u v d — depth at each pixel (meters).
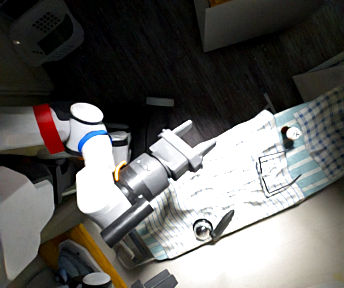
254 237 0.844
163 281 0.424
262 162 0.773
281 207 0.799
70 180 0.776
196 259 0.915
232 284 0.706
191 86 1.565
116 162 1.019
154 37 1.514
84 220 1.289
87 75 1.637
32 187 0.492
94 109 0.548
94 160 0.455
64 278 0.821
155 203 0.866
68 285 0.602
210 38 1.172
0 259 0.414
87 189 0.372
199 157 0.426
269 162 0.770
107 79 1.626
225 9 0.812
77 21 1.510
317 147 0.738
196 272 0.845
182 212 0.861
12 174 0.455
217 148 0.774
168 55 1.532
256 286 0.653
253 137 0.754
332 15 1.357
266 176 0.784
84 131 0.523
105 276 0.631
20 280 0.845
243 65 1.489
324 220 0.735
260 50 1.454
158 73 1.570
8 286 0.801
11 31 1.396
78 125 0.512
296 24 1.346
